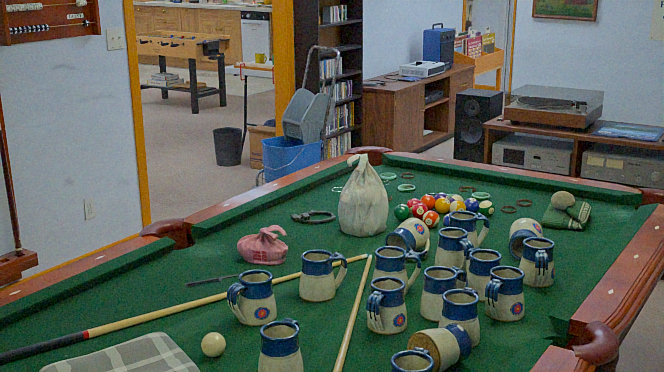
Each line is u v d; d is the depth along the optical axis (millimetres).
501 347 1795
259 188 2850
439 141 6692
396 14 6565
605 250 2252
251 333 1868
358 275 2192
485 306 1953
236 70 6065
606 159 3951
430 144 6548
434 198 2708
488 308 1905
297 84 5459
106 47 4030
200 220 2522
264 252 2252
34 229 3837
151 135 7077
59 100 3838
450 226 2335
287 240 2456
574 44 4308
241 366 1722
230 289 1875
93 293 2092
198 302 2000
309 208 2754
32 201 3801
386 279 1904
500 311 1911
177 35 8491
